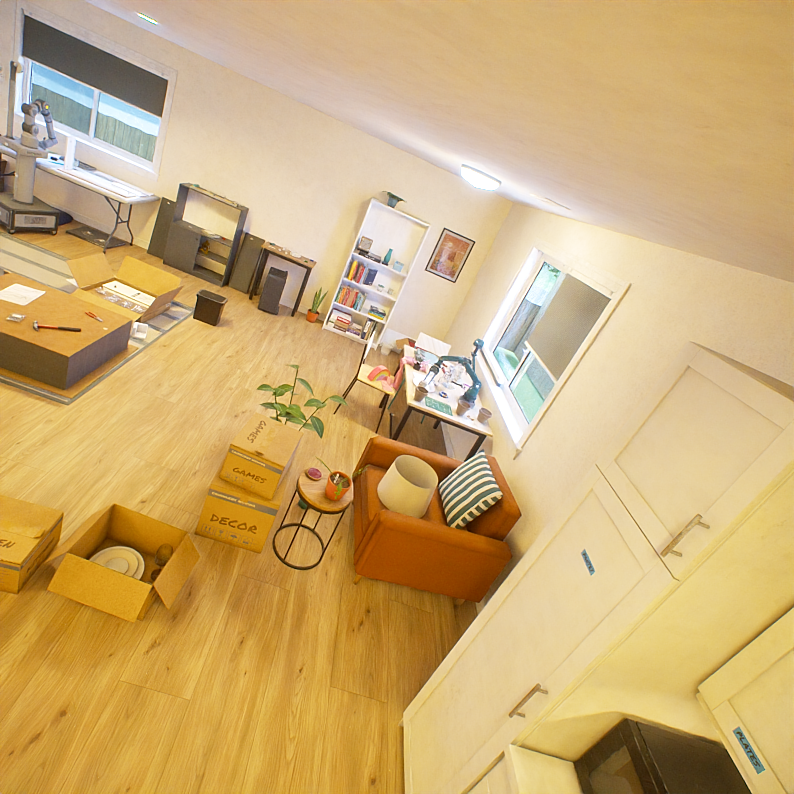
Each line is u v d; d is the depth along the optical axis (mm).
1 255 4311
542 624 1403
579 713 1245
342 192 5564
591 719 1254
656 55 494
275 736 1859
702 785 1124
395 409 4820
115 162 5516
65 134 5391
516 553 2709
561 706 1235
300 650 2205
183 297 5123
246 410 3738
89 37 5004
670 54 479
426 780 1681
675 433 1193
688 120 629
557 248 3753
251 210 5697
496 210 5576
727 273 1981
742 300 1854
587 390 2642
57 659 1792
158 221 5730
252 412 3747
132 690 1802
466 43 732
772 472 917
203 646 2047
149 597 1975
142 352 3863
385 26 841
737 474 992
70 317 3365
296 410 3193
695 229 1486
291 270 5990
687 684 1175
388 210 5604
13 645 1775
